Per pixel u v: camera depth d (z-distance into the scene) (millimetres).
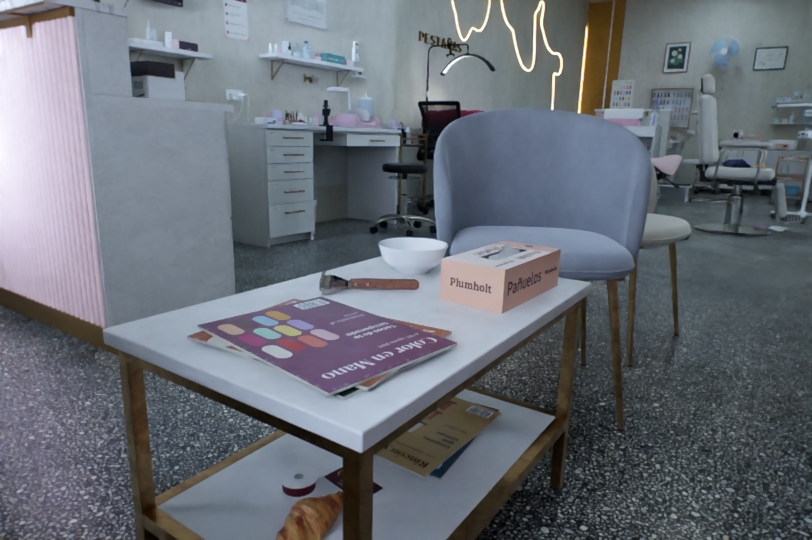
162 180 1806
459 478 907
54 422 1357
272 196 3452
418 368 644
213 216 1989
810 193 7663
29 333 1940
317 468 924
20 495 1084
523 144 1694
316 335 703
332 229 4264
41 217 1833
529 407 1155
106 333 740
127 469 1176
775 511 1096
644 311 2385
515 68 7503
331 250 3481
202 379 629
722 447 1324
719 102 8651
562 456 1127
